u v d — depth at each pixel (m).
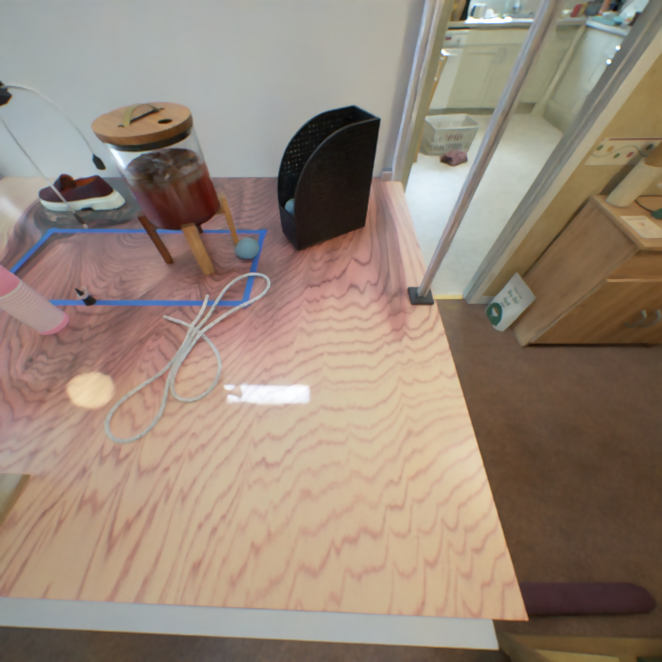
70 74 0.860
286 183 0.771
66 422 0.543
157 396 0.572
